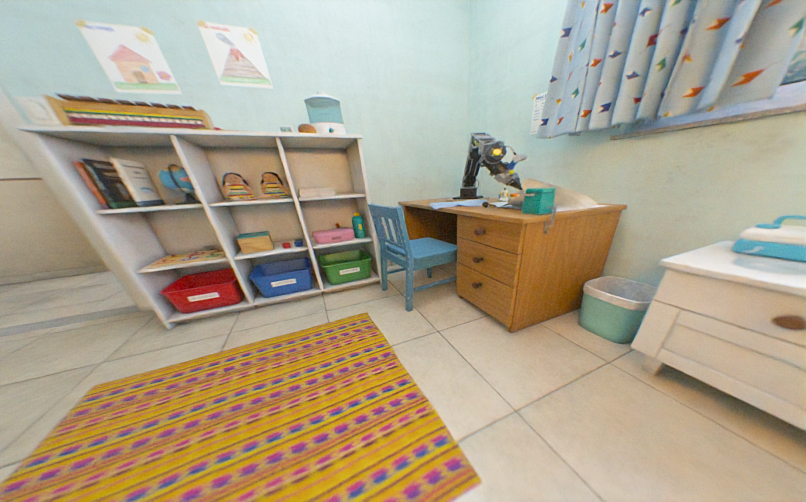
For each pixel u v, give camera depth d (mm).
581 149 1009
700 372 573
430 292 1314
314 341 942
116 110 827
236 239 1198
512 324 913
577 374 727
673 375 707
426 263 1077
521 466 502
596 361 774
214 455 551
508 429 578
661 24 619
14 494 496
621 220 945
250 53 1057
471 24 1351
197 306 1108
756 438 533
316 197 1126
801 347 438
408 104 1396
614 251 995
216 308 1145
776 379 477
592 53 764
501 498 454
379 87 1305
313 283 1387
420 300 1230
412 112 1422
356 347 895
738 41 531
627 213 922
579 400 643
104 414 669
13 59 833
